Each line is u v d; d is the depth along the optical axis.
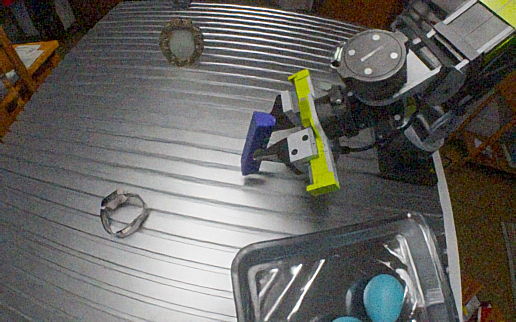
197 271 0.335
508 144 1.290
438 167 0.450
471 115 1.226
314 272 0.341
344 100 0.255
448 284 0.284
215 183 0.416
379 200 0.404
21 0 1.609
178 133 0.454
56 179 0.392
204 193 0.397
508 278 1.030
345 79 0.207
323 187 0.257
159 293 0.315
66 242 0.337
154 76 0.535
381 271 0.342
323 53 0.609
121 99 0.495
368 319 0.305
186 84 0.522
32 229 0.340
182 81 0.539
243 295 0.290
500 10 0.161
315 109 0.281
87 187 0.389
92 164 0.412
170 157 0.434
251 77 0.544
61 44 1.974
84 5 1.767
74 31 2.095
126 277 0.322
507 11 0.156
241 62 0.567
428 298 0.306
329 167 0.261
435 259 0.308
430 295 0.304
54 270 0.312
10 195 0.366
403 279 0.333
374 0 1.486
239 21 0.673
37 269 0.308
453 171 1.372
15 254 0.314
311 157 0.272
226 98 0.504
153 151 0.432
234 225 0.376
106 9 1.813
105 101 0.491
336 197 0.404
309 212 0.389
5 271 0.296
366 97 0.228
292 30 0.661
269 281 0.333
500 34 0.164
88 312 0.289
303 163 0.281
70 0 1.715
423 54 0.220
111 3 1.758
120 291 0.321
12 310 0.273
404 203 0.402
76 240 0.341
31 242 0.329
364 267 0.345
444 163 1.446
